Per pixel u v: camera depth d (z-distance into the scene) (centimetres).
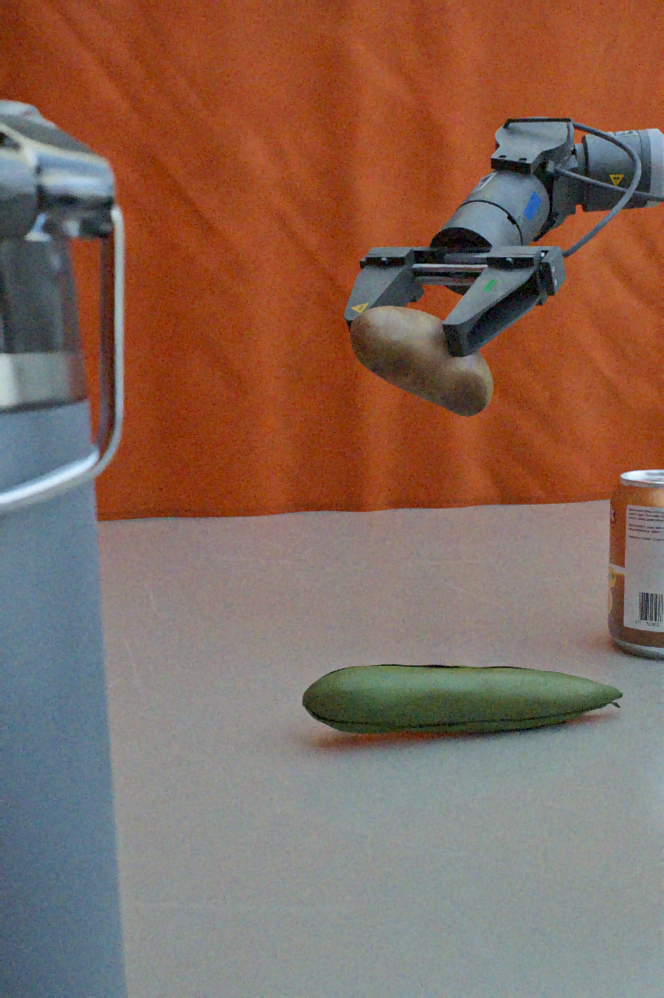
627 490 63.3
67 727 16.1
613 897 37.1
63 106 109.0
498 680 51.5
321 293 115.7
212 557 96.2
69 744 16.1
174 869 39.8
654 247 119.3
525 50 113.5
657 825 42.4
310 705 50.3
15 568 14.8
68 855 16.2
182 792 46.5
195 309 113.8
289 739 52.4
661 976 32.6
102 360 14.8
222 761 49.8
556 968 33.1
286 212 113.9
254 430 116.3
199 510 117.6
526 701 51.5
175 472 117.3
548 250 66.1
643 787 46.0
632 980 32.4
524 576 86.0
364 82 111.7
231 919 36.3
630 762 48.7
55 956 16.1
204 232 112.5
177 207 112.0
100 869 17.3
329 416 118.0
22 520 14.9
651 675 60.8
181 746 51.8
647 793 45.4
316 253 115.0
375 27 111.2
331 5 110.3
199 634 71.3
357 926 35.7
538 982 32.4
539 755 49.7
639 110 116.5
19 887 15.4
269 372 116.0
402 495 120.3
